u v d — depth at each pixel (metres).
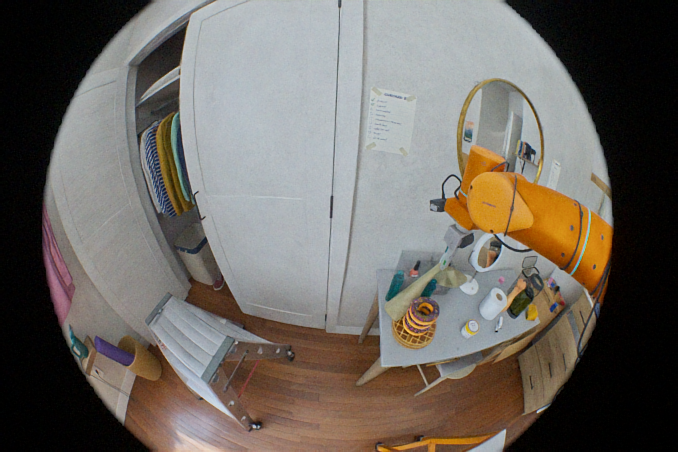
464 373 0.538
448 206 0.393
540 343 0.458
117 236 0.621
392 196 0.650
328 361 1.056
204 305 1.321
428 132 0.503
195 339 0.457
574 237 0.063
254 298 1.158
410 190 0.627
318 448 0.481
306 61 0.427
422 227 0.702
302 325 1.271
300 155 0.616
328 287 0.966
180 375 0.517
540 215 0.124
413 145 0.538
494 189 0.191
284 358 1.053
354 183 0.625
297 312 1.174
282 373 0.952
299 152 0.610
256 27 0.336
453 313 0.589
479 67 0.305
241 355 0.525
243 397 0.742
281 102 0.515
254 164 0.649
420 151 0.545
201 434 0.360
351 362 1.049
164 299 0.540
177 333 0.451
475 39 0.230
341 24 0.320
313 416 0.696
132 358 0.461
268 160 0.636
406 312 0.562
